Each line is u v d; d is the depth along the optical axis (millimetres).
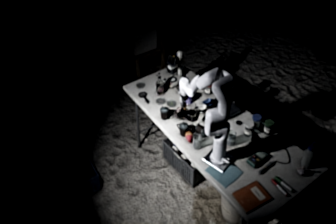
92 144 3444
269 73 4413
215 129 1949
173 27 5879
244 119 2488
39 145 3480
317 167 2070
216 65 4673
